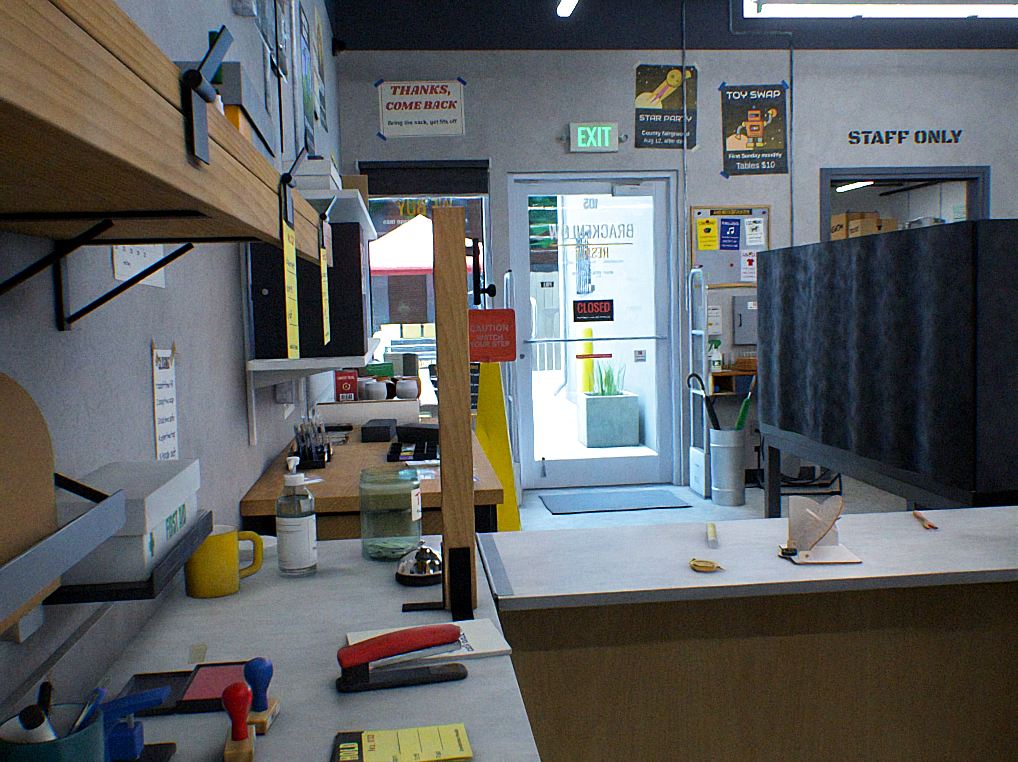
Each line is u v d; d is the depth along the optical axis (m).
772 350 3.257
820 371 2.859
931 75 7.004
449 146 6.696
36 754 0.772
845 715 1.922
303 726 1.029
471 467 1.388
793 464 6.706
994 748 1.960
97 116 0.297
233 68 0.895
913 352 2.350
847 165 6.992
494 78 6.692
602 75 6.765
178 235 1.093
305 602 1.461
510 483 4.743
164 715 1.067
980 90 7.049
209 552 1.487
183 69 0.889
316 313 2.358
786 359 3.124
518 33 6.685
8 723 0.818
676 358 7.017
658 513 6.184
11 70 0.232
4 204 0.740
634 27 6.762
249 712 1.026
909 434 2.383
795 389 3.081
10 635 0.861
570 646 1.854
